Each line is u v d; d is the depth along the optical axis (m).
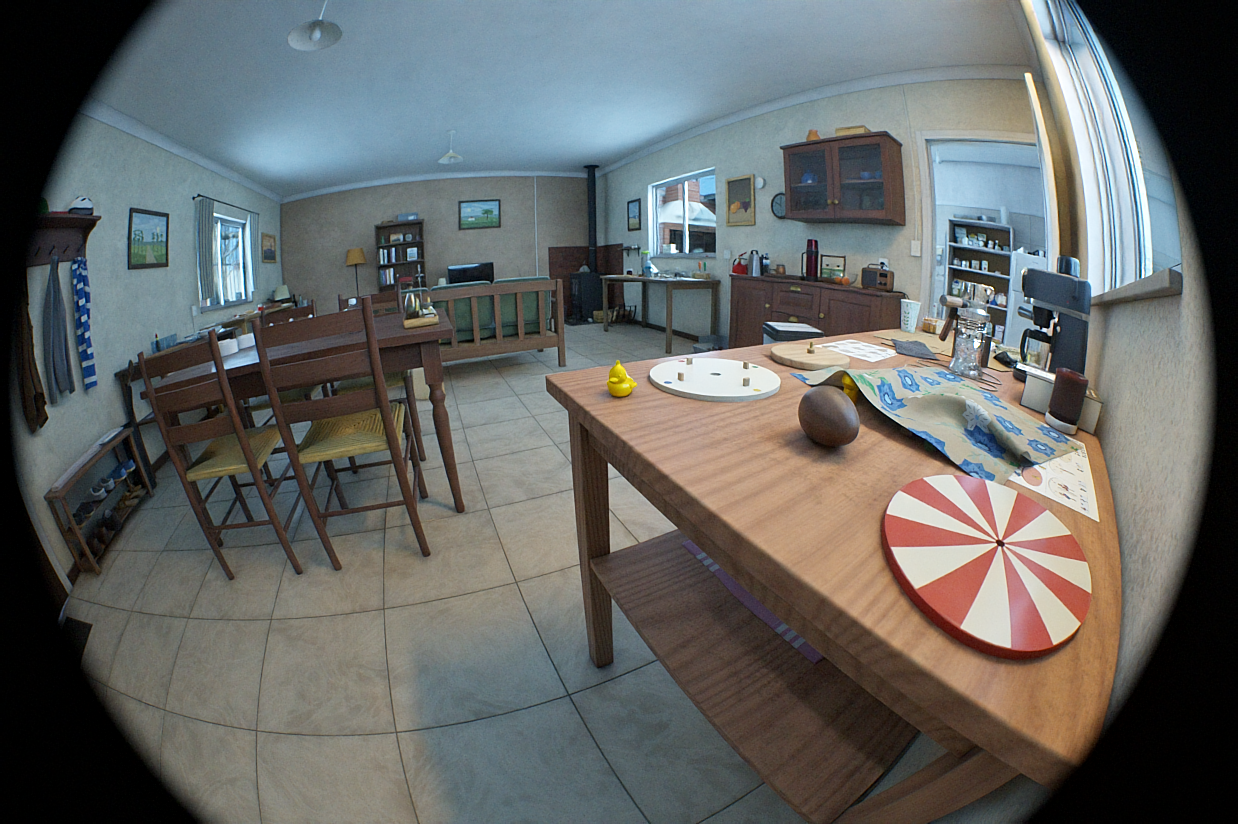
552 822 0.384
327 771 0.350
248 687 0.458
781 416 0.436
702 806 0.414
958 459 0.284
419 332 1.160
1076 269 0.344
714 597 0.566
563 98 2.900
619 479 1.718
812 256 2.532
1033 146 0.924
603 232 6.313
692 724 0.629
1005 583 0.128
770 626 0.489
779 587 0.212
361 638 0.787
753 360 0.689
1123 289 0.157
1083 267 0.564
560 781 0.489
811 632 0.231
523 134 3.846
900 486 0.271
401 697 0.638
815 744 0.278
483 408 2.578
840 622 0.166
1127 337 0.168
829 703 0.333
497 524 1.393
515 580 1.115
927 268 1.974
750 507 0.272
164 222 1.291
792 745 0.286
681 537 0.725
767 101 2.718
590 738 0.604
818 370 0.608
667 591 0.588
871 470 0.303
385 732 0.525
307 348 1.041
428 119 2.911
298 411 0.878
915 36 1.043
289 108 1.713
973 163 2.495
